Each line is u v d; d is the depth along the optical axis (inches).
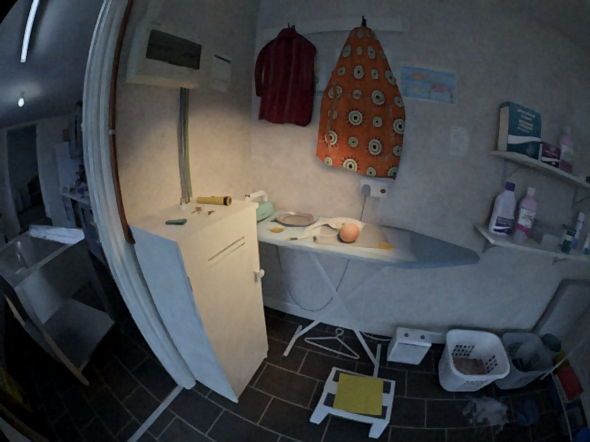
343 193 44.70
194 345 27.50
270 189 50.27
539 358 26.55
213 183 38.52
